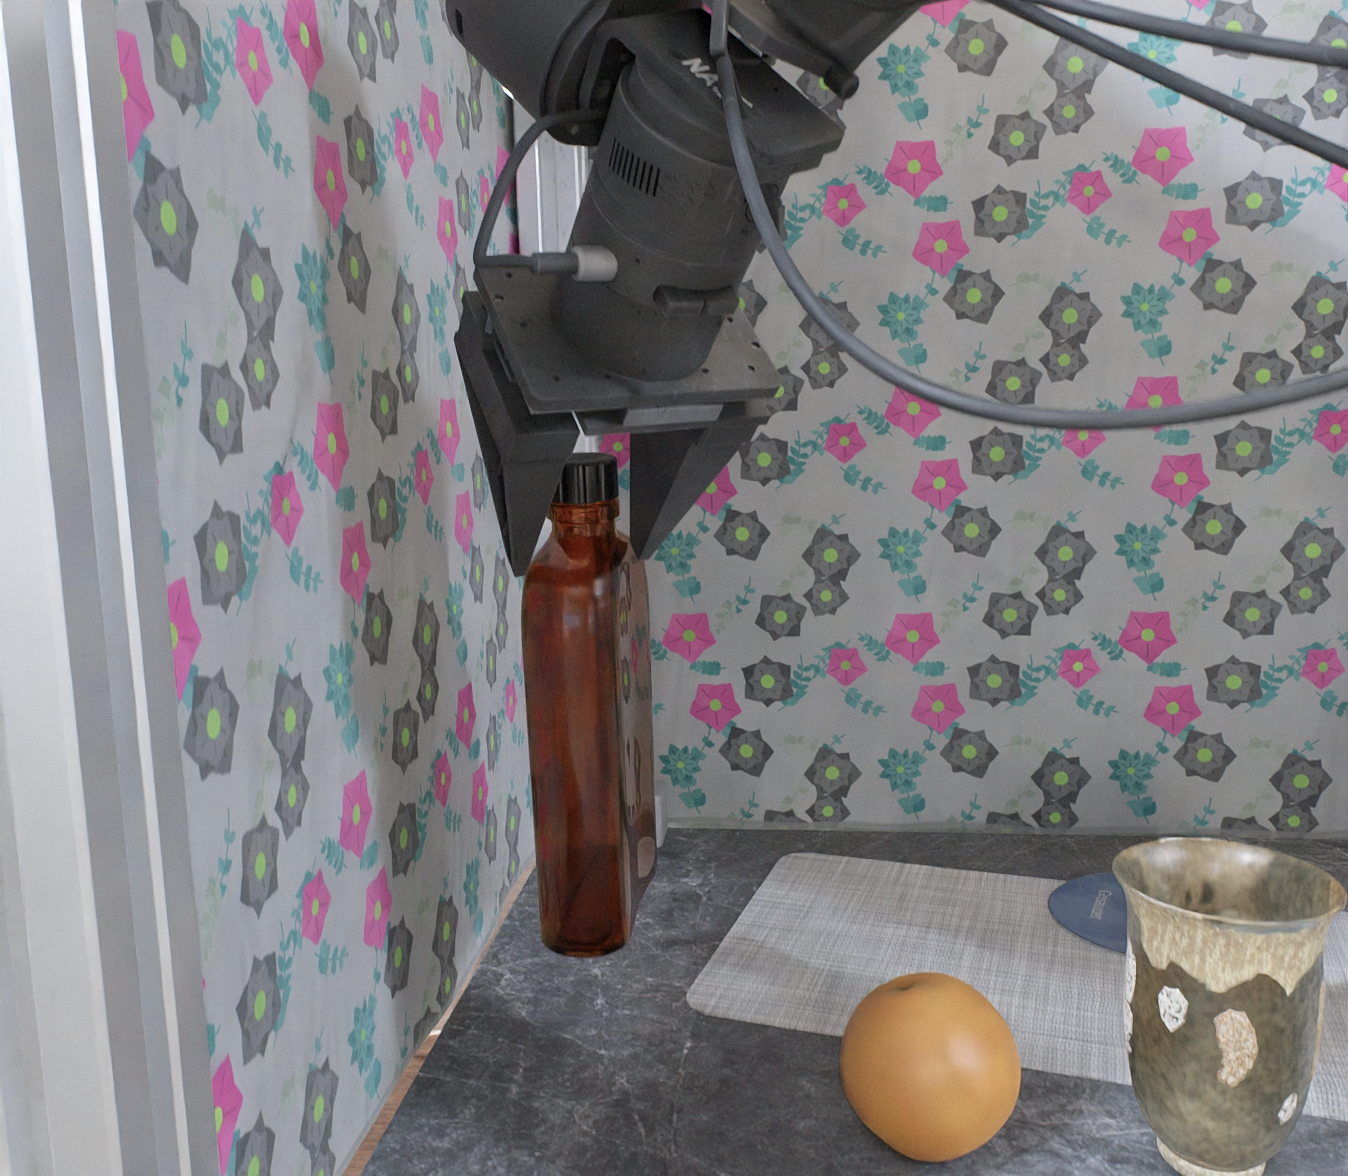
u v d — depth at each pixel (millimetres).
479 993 621
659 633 835
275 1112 416
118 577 250
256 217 411
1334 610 770
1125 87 744
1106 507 782
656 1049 563
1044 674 800
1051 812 812
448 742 613
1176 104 742
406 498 558
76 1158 244
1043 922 680
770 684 827
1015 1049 474
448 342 623
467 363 457
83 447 234
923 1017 464
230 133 393
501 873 724
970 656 811
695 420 447
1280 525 767
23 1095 252
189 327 363
